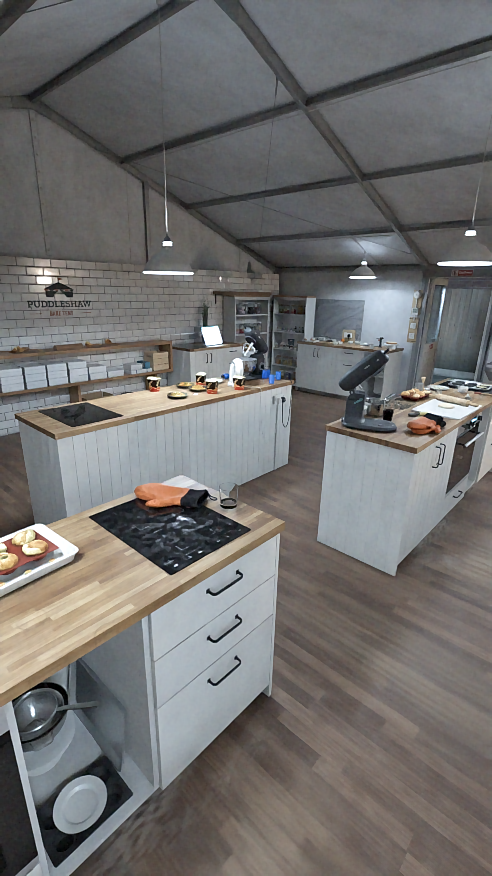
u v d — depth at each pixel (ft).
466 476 12.005
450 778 5.396
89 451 9.184
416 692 6.551
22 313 16.716
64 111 16.086
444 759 5.615
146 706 4.542
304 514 11.715
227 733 5.885
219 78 12.427
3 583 4.084
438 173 14.274
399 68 10.628
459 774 5.444
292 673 6.831
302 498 12.619
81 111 15.787
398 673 6.873
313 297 25.802
